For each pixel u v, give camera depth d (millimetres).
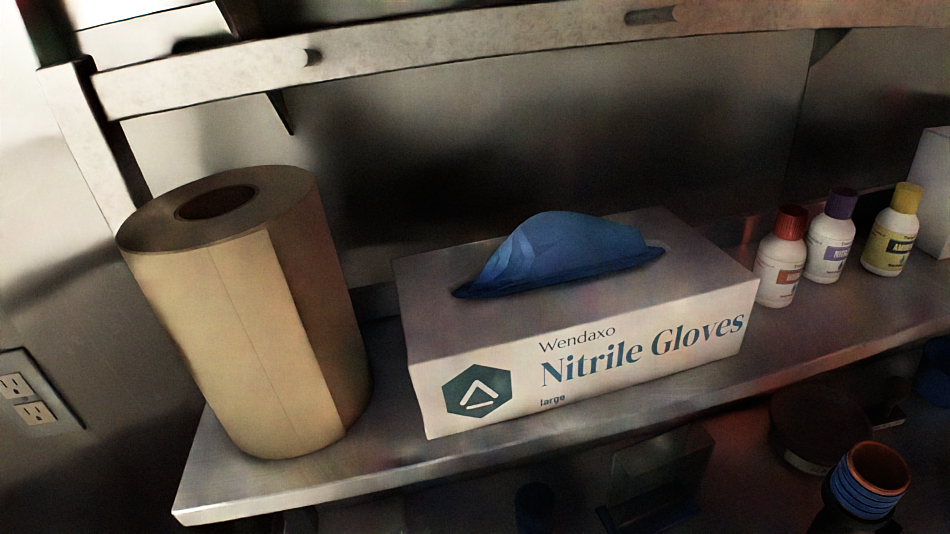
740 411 578
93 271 362
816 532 389
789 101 454
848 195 325
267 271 214
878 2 310
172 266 197
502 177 437
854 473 332
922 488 447
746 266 393
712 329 286
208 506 251
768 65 429
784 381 300
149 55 325
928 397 537
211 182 265
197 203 247
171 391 441
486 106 399
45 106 292
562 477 532
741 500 479
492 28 275
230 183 259
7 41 266
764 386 297
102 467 477
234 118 363
